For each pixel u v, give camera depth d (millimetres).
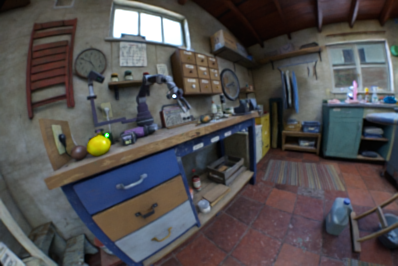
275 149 2081
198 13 1140
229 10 1214
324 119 1381
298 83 1676
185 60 912
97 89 580
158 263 478
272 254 460
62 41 279
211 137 680
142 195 379
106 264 342
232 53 1412
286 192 981
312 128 1445
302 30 1231
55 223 278
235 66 1813
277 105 2089
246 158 1415
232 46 1329
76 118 491
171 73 1012
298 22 1108
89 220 226
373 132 646
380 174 465
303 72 1539
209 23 1305
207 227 799
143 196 382
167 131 617
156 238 396
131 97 780
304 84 1599
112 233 270
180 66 893
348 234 302
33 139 248
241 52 1527
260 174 1422
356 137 833
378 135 589
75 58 406
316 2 591
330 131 1121
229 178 1057
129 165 348
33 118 242
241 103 855
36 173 248
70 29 293
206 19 1255
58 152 212
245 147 1386
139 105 695
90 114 565
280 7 951
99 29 466
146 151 379
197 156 1320
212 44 1310
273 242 543
